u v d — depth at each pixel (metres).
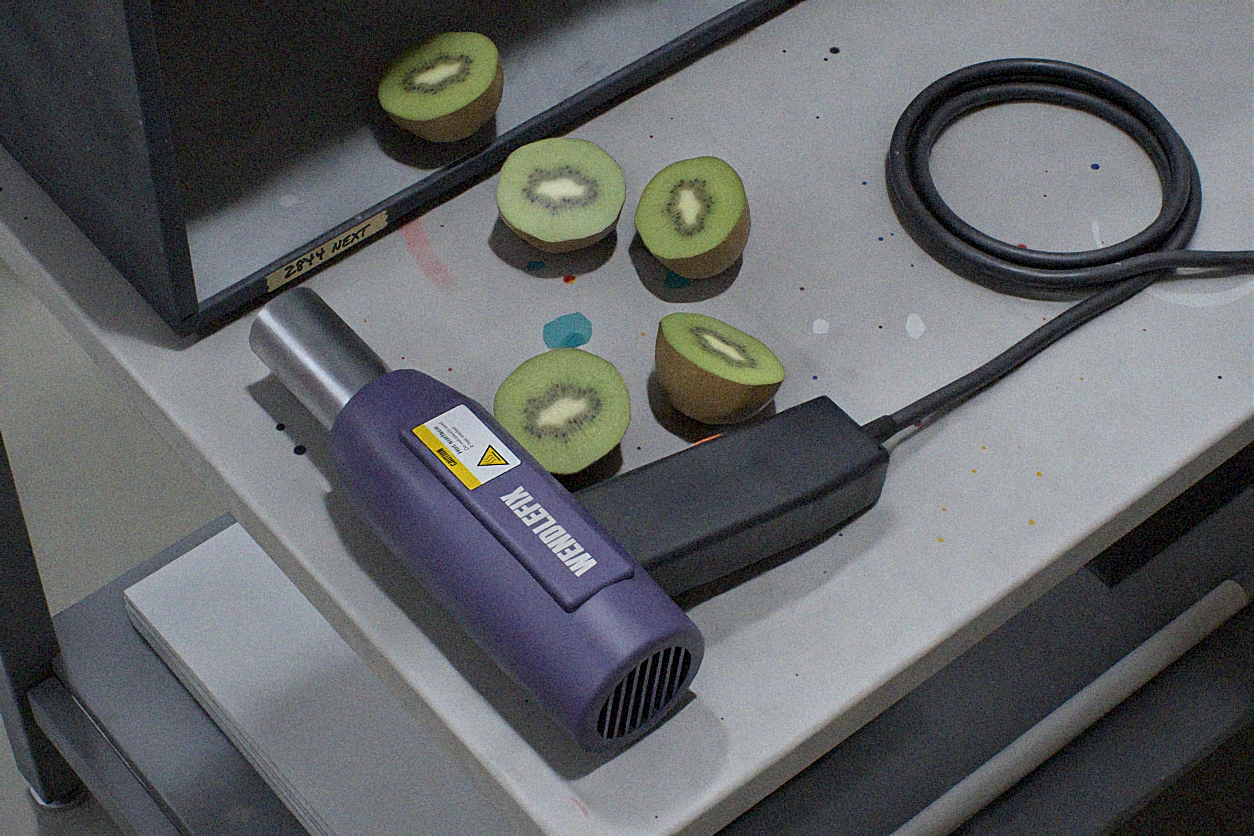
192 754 1.831
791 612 1.068
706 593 1.074
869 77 1.272
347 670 1.829
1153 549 1.958
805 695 1.043
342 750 1.787
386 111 1.180
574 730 0.988
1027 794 1.822
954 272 1.191
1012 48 1.287
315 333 1.090
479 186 1.220
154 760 1.827
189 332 1.145
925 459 1.121
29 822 2.021
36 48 1.103
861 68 1.276
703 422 1.129
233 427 1.125
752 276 1.187
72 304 1.170
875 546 1.091
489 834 1.747
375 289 1.178
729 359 1.107
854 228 1.207
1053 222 1.212
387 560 1.082
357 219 1.178
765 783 1.034
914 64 1.279
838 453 1.076
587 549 1.002
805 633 1.062
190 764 1.826
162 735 1.841
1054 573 1.102
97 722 1.858
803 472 1.066
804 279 1.186
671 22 1.264
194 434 1.123
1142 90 1.270
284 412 1.131
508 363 1.151
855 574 1.081
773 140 1.243
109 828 2.019
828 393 1.143
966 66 1.256
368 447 1.044
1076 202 1.220
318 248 1.167
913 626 1.065
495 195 1.217
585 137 1.242
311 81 1.233
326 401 1.078
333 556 1.083
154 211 1.085
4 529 1.749
